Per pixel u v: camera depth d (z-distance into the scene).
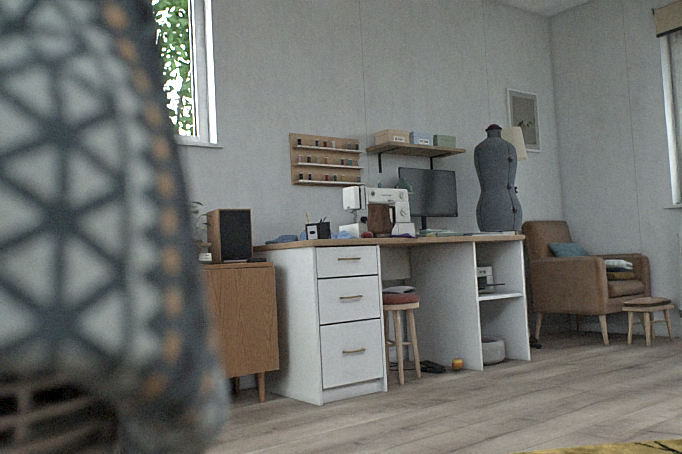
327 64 3.716
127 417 0.384
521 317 3.671
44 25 0.268
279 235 3.424
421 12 4.232
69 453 0.452
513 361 3.633
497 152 4.047
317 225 2.959
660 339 4.217
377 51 3.964
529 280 4.707
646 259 4.406
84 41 0.273
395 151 3.887
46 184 0.226
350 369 2.857
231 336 2.739
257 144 3.386
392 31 4.056
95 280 0.232
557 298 4.304
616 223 4.653
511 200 4.071
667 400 2.536
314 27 3.679
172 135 0.301
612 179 4.676
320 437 2.245
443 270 3.609
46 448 0.432
